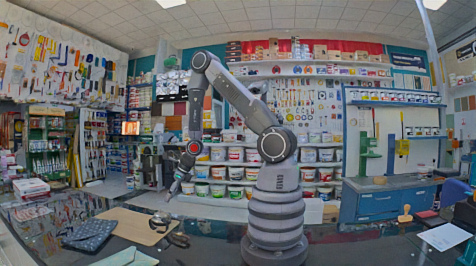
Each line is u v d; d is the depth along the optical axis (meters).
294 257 0.465
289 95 5.685
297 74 5.288
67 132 4.449
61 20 3.286
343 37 5.233
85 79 4.195
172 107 5.219
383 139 2.117
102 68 4.807
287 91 5.642
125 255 0.450
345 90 2.218
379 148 2.127
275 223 0.481
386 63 4.769
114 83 5.376
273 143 0.515
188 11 4.257
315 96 5.541
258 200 0.516
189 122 0.651
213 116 4.418
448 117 4.046
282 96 5.723
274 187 0.504
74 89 3.885
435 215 0.550
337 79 5.414
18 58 2.170
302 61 5.347
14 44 1.967
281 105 5.724
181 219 0.825
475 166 2.494
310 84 5.569
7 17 1.619
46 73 2.857
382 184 1.653
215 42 6.052
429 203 1.483
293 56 5.310
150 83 5.939
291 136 0.528
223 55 6.158
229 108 6.013
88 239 0.489
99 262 0.385
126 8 3.682
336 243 0.586
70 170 3.523
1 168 1.031
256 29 5.345
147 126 5.966
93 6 3.234
